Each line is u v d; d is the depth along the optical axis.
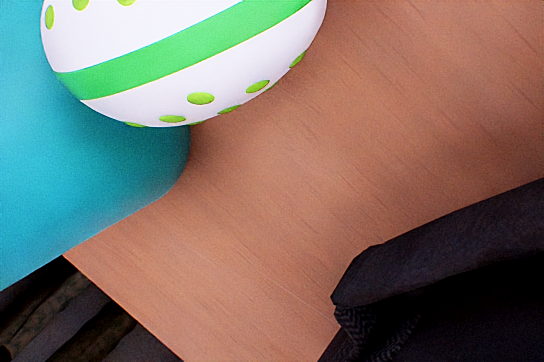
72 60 0.211
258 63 0.205
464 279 0.252
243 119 0.273
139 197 0.280
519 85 0.218
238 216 0.306
